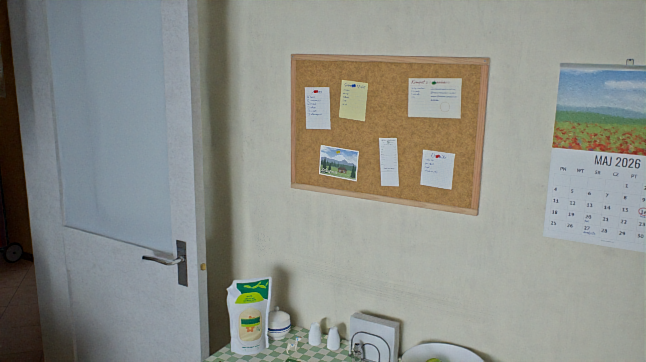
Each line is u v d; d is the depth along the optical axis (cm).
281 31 180.6
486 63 149.7
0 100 443.5
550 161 148.0
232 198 203.2
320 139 179.4
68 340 227.3
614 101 138.3
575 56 140.9
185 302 187.2
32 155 224.3
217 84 197.0
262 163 193.8
